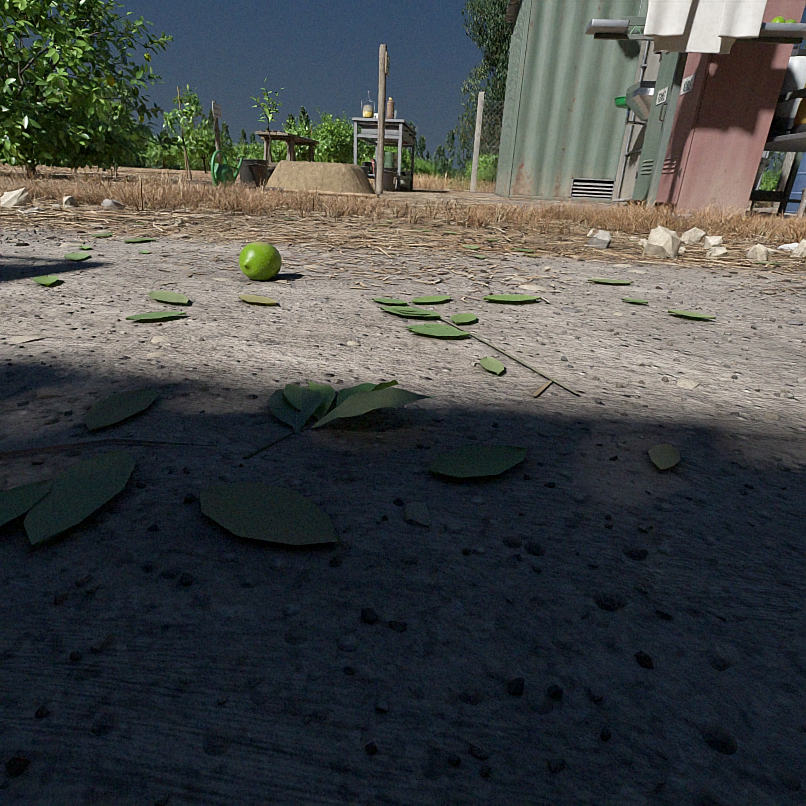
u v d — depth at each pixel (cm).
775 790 13.8
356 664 16.8
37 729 14.5
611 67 555.1
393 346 48.5
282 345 47.2
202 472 26.9
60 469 26.6
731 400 40.0
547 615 19.1
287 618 18.4
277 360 43.3
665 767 14.2
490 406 36.6
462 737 14.8
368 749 14.2
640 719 15.5
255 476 26.8
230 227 142.2
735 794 13.6
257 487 25.3
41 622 17.8
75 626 17.7
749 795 13.6
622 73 557.7
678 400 39.5
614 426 34.5
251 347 46.2
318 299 64.8
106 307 57.4
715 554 22.6
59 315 53.6
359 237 136.3
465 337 52.6
